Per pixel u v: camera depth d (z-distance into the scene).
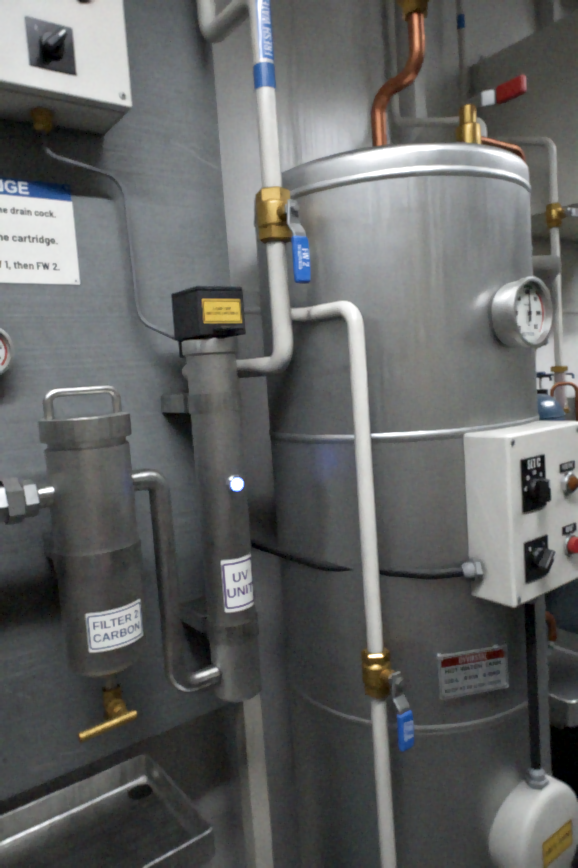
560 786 0.885
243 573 0.834
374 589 0.796
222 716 1.144
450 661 0.828
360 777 0.888
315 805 0.963
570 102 1.326
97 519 0.701
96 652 0.711
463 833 0.862
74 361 0.832
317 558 0.893
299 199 0.843
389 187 0.790
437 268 0.798
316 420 0.866
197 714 0.956
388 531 0.833
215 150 0.949
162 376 0.907
